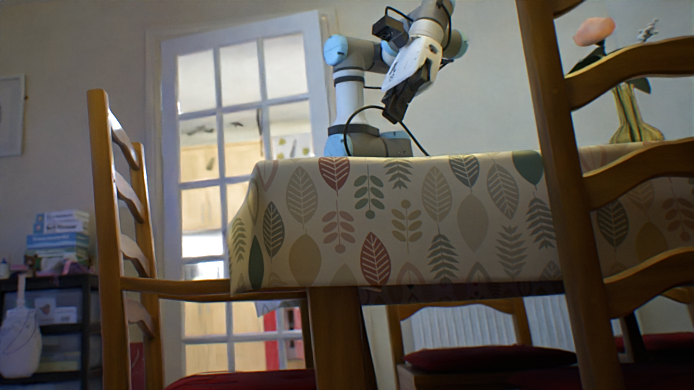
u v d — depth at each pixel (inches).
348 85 56.31
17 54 131.06
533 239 31.12
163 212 116.79
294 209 32.96
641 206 31.19
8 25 133.47
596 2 117.79
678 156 29.17
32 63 129.95
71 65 128.59
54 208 119.89
